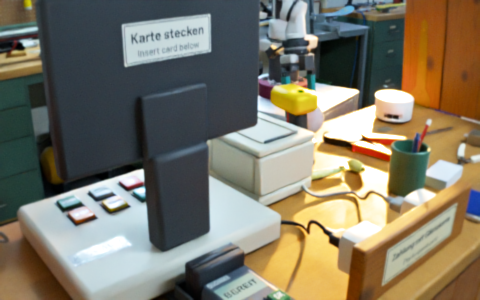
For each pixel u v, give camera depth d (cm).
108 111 59.6
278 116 147.3
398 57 445.7
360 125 134.0
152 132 63.3
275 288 63.5
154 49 61.2
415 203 77.2
